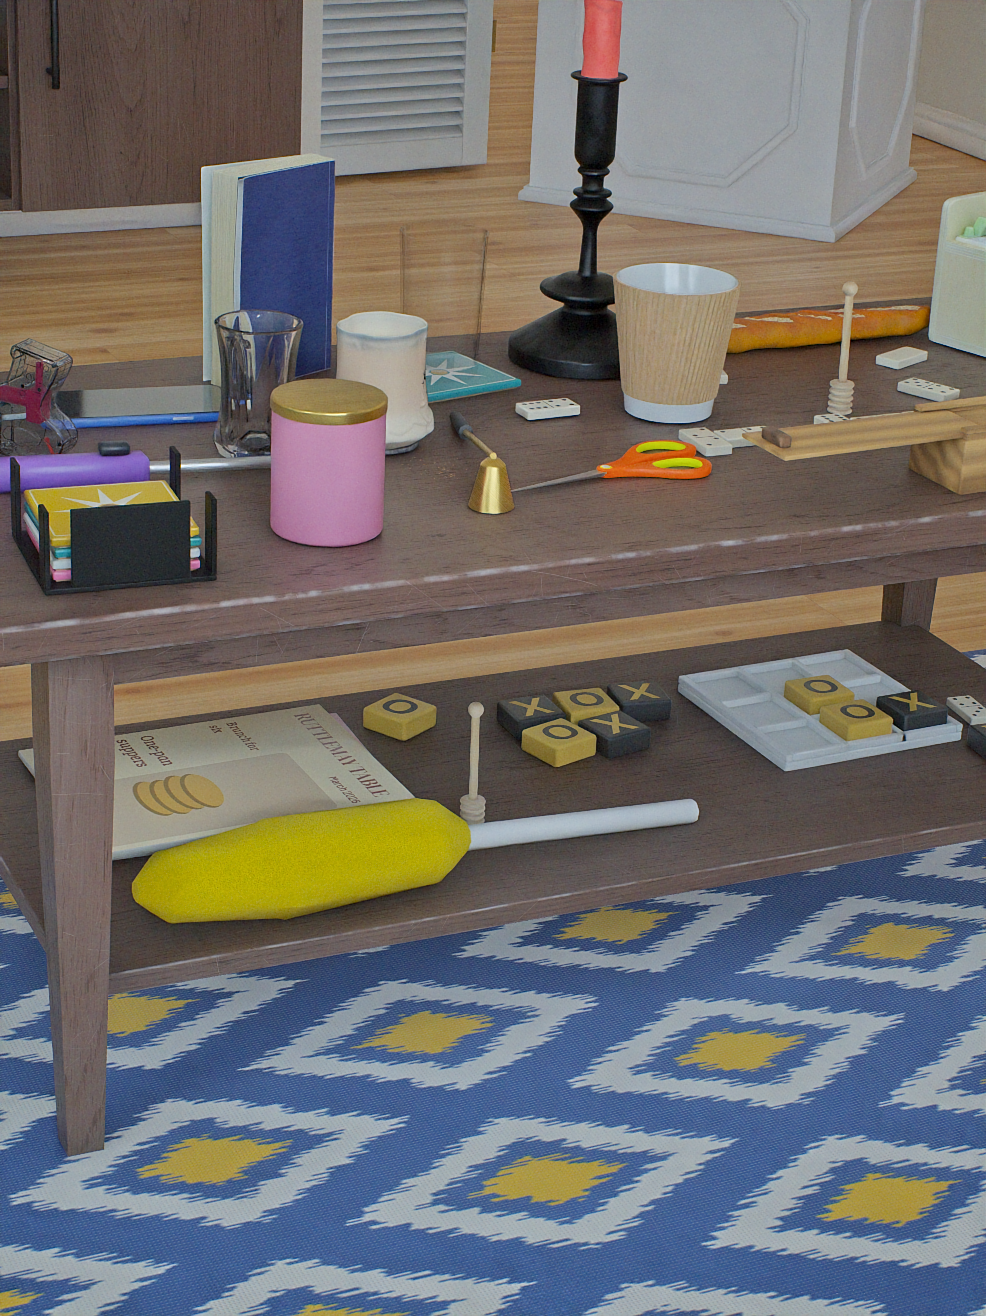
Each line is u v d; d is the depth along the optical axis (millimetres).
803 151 4623
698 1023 2135
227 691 2719
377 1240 1842
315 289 2197
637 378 2127
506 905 2012
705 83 4648
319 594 1765
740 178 4681
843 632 2557
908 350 2343
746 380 2262
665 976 2204
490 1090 2028
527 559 1836
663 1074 2061
